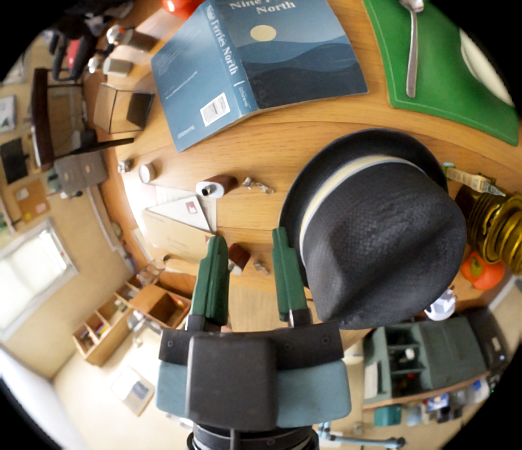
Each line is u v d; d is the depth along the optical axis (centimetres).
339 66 10.4
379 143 13.6
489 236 5.8
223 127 17.4
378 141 13.5
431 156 10.2
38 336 64.7
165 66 14.7
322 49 9.8
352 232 11.0
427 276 8.8
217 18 8.3
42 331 73.3
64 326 108.5
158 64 14.6
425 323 86.7
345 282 10.9
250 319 52.0
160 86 16.7
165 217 30.9
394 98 10.1
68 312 120.8
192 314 8.7
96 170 131.4
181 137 20.4
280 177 20.6
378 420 44.0
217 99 15.1
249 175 21.8
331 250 12.9
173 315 196.7
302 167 19.0
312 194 20.0
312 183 19.3
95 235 176.5
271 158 19.7
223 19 8.4
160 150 24.3
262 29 9.4
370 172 12.7
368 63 9.3
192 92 16.0
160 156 24.9
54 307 101.6
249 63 11.6
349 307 14.2
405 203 8.1
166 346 6.6
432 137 10.2
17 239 62.0
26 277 70.8
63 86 65.7
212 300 9.4
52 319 93.7
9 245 50.9
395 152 13.4
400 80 8.5
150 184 29.1
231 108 14.9
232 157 21.3
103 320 146.8
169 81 16.0
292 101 13.6
